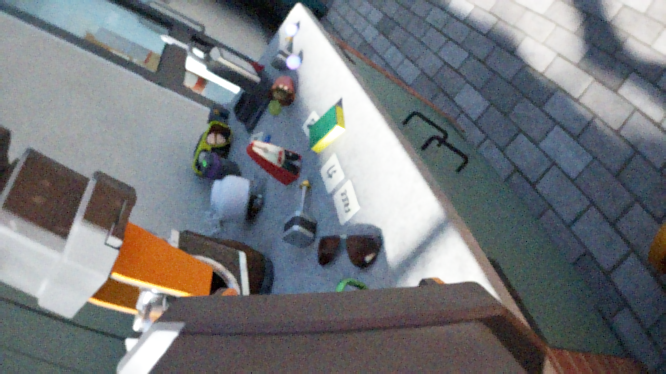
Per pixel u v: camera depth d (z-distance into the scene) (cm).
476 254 47.3
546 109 135.9
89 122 115.7
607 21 123.0
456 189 79.8
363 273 59.9
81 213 17.2
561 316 62.6
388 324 10.1
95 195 18.0
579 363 50.9
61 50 132.9
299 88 102.7
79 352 65.9
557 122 130.5
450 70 184.9
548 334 52.2
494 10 174.1
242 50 265.9
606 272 99.7
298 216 72.1
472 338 9.0
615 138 110.2
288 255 77.8
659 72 101.7
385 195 62.5
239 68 109.2
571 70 131.4
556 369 44.3
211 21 276.2
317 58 101.2
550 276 77.8
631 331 86.9
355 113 77.7
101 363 67.4
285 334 10.1
